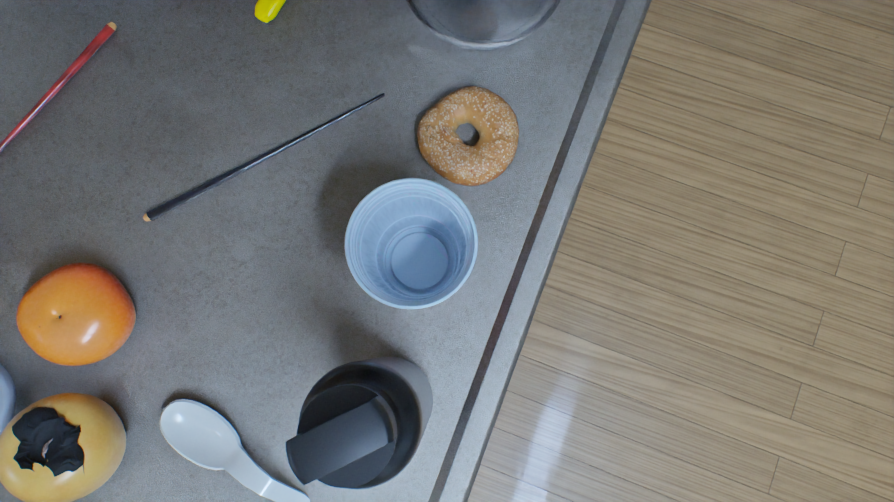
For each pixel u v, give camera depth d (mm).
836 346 1468
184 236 635
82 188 640
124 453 609
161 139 647
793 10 1569
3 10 663
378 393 397
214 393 616
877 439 1443
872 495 1428
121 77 655
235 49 659
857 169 1520
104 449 553
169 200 639
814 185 1515
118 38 660
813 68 1551
